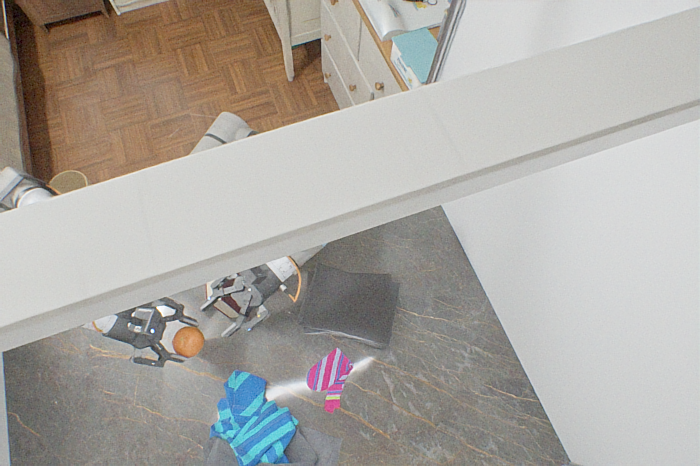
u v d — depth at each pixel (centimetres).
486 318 108.9
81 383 103.6
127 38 255.3
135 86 241.8
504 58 72.3
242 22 259.3
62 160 224.0
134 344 74.7
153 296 11.5
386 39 137.6
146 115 234.2
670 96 12.5
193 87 241.1
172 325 108.7
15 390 103.1
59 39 255.5
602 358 73.8
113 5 255.7
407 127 12.2
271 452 93.7
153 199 11.4
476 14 75.6
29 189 77.8
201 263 10.8
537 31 63.0
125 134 229.7
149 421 100.4
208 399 102.2
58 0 238.3
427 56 124.6
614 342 69.5
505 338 107.0
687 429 61.0
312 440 98.6
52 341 107.4
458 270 113.6
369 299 107.2
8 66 205.1
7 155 180.4
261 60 248.0
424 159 11.8
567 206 69.6
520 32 66.5
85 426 100.1
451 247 116.0
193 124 231.7
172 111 235.0
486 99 12.5
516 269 92.2
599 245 65.5
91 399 102.3
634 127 12.5
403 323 108.6
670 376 60.6
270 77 243.2
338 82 206.0
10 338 10.7
